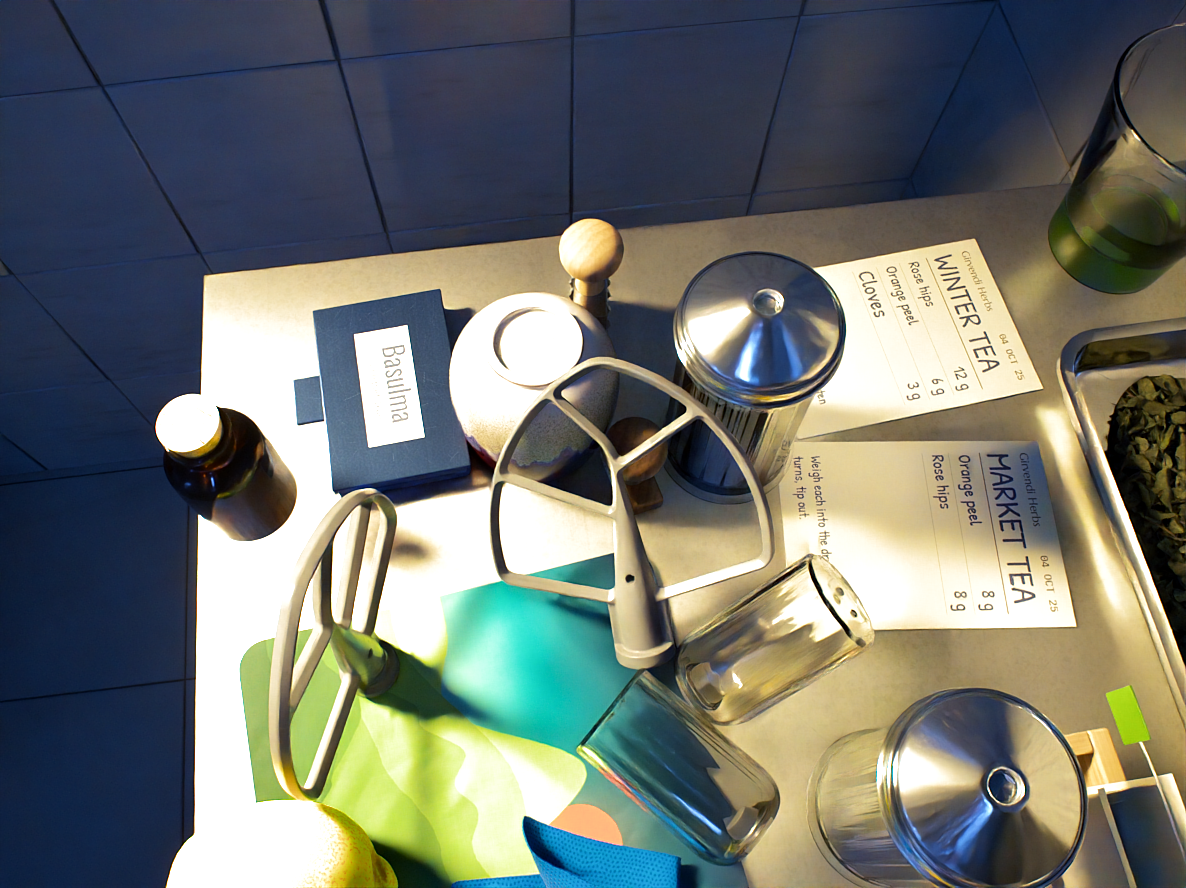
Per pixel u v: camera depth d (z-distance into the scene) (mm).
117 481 1501
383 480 520
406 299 564
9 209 957
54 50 791
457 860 459
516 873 457
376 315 559
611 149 997
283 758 374
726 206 1111
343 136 929
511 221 1086
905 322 578
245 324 578
